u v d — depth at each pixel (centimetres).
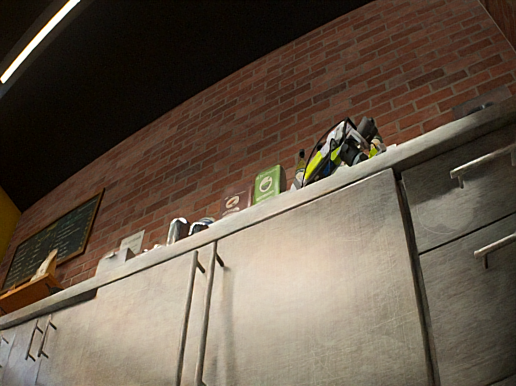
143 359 90.8
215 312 88.4
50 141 363.8
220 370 78.8
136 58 313.9
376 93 218.8
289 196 100.1
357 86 230.7
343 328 70.9
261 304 83.4
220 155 261.4
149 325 96.4
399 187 90.4
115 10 289.2
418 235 78.4
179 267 103.0
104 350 99.5
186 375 82.1
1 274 364.1
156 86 328.9
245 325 82.3
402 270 71.2
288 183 213.6
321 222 87.8
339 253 80.8
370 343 66.6
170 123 327.6
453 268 70.3
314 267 82.0
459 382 58.2
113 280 118.5
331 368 67.6
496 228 69.3
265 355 75.9
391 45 237.2
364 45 251.2
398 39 237.5
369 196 84.9
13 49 282.8
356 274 76.0
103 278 121.7
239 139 260.6
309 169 139.4
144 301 102.5
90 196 327.9
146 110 342.6
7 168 385.9
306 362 70.7
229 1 286.0
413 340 62.7
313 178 139.3
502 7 179.0
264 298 83.9
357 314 71.1
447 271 70.7
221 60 314.3
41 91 330.8
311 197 96.1
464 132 82.9
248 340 79.8
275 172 198.2
